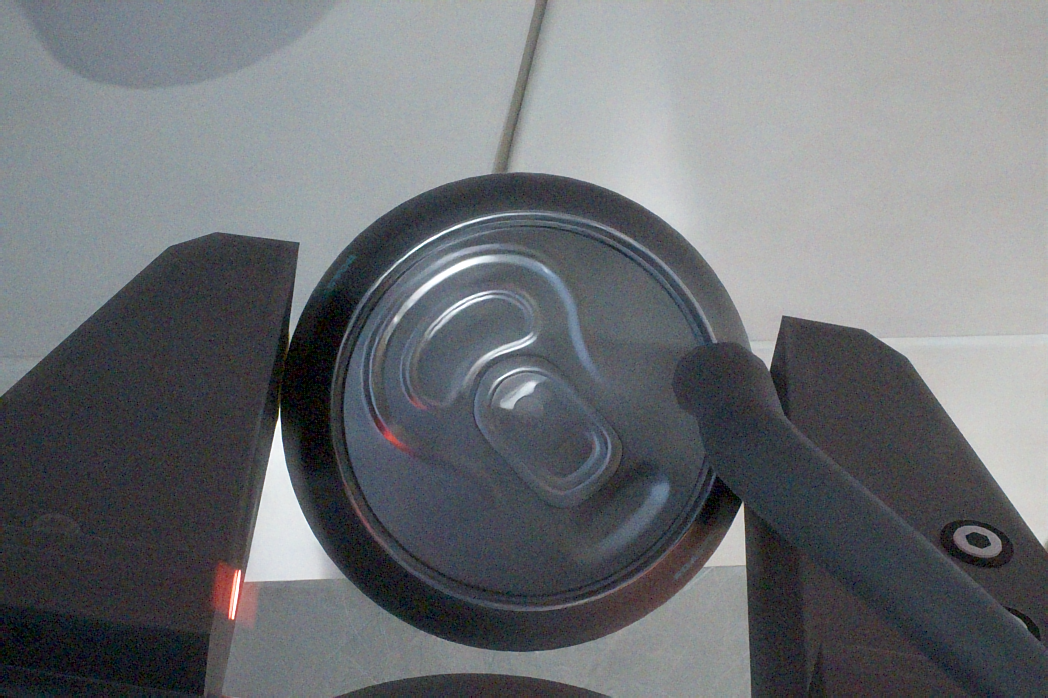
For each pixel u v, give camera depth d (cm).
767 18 60.3
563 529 32.4
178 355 30.9
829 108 63.6
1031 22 61.5
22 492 28.3
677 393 18.7
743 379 16.9
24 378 30.1
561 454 32.4
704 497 32.1
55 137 61.2
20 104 60.0
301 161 63.1
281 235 65.7
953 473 31.2
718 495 32.9
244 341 31.3
